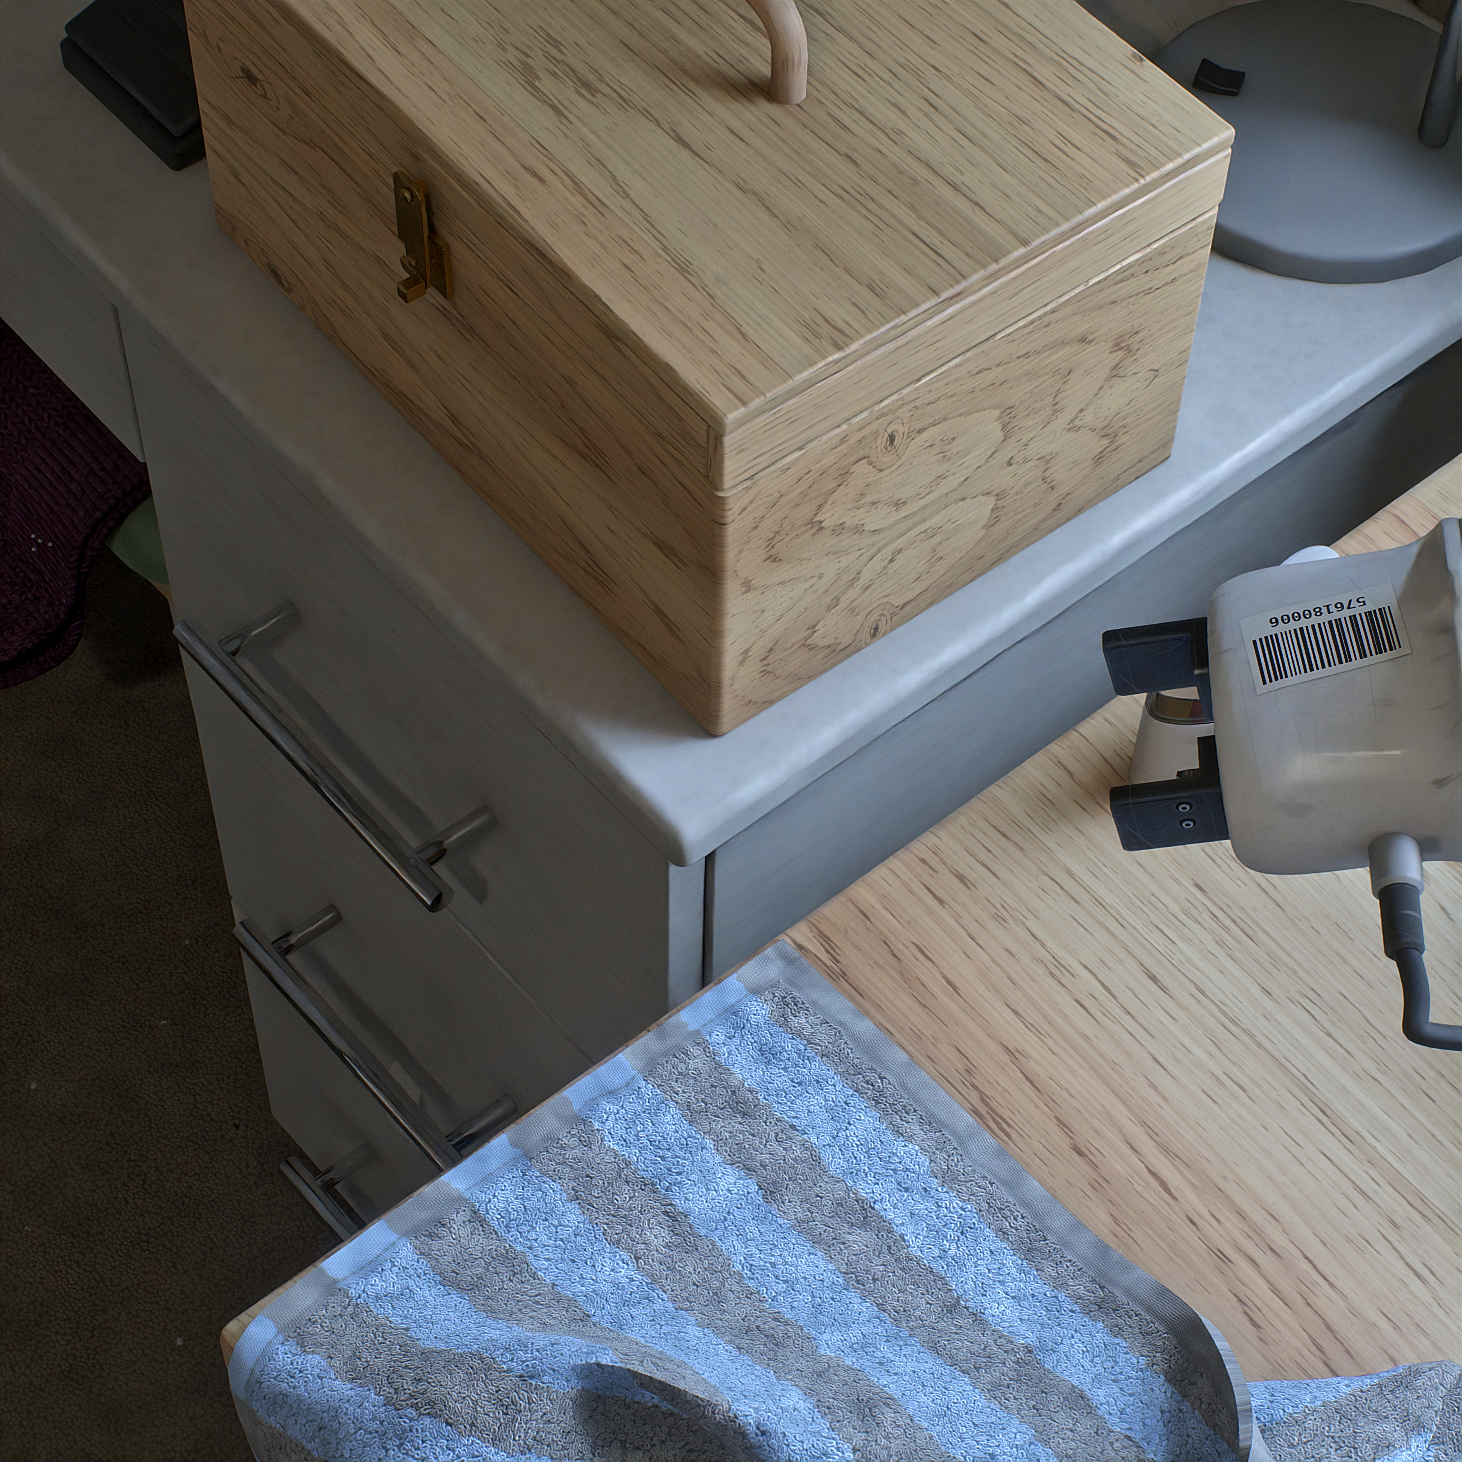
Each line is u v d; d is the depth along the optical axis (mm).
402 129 1031
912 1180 960
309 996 1410
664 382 967
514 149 1014
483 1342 908
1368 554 704
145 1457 1705
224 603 1336
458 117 1023
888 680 1091
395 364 1137
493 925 1280
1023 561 1124
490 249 1020
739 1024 992
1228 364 1182
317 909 1466
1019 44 1049
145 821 1952
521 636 1100
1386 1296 945
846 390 979
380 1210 1670
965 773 1213
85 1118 1827
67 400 1533
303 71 1070
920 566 1084
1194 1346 904
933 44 1048
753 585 1021
